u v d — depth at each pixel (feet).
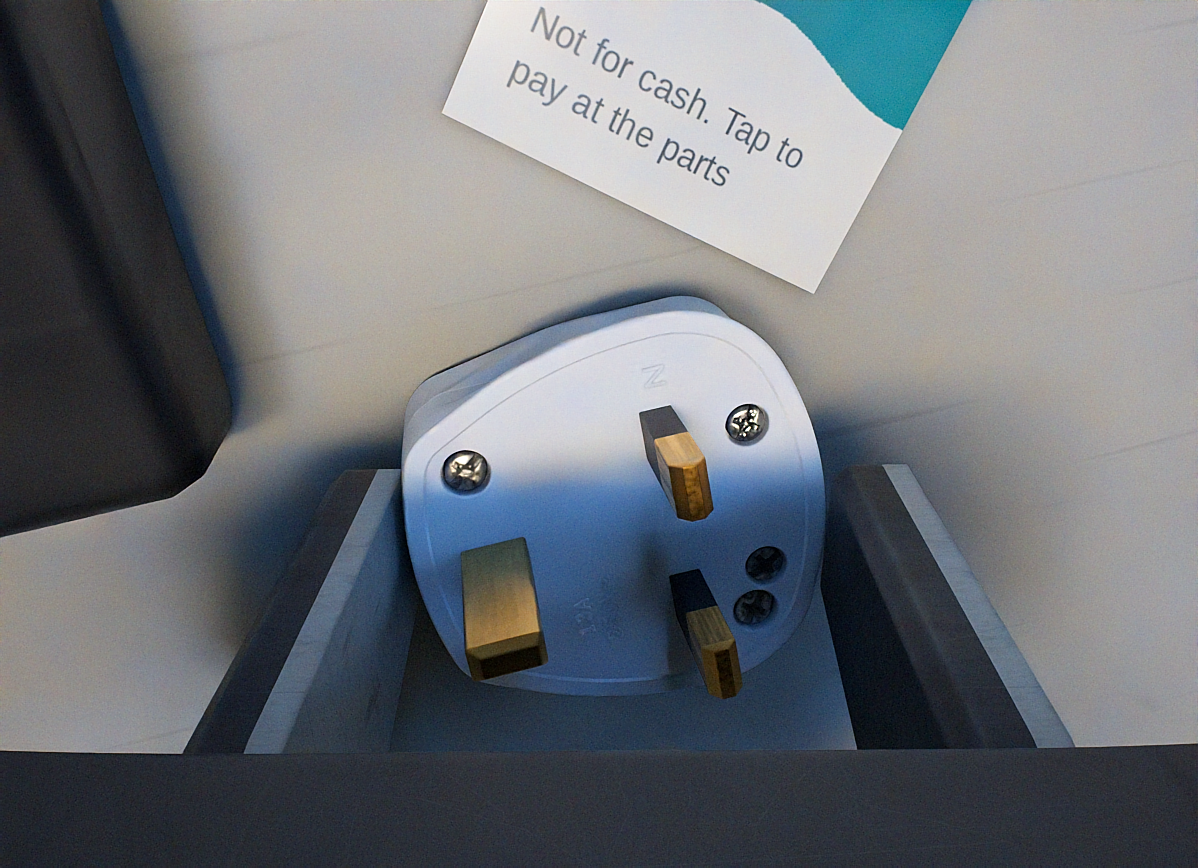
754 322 0.467
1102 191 0.470
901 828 0.200
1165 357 0.505
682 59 0.418
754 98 0.428
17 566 0.454
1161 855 0.193
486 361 0.434
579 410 0.392
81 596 0.463
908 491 0.394
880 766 0.213
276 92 0.405
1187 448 0.525
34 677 0.473
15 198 0.301
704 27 0.416
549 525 0.406
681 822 0.202
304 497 0.463
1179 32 0.450
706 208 0.440
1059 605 0.546
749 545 0.423
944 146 0.452
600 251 0.445
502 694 0.514
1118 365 0.502
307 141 0.412
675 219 0.440
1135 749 0.216
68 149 0.308
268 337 0.436
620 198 0.433
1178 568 0.550
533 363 0.382
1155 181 0.473
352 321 0.439
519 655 0.338
